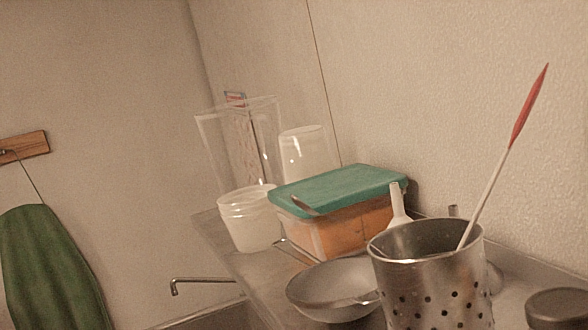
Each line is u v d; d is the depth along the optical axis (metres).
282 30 1.439
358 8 1.047
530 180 0.755
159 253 2.481
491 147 0.810
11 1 2.150
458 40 0.808
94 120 2.309
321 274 0.880
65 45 2.231
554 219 0.735
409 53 0.934
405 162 1.053
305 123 1.482
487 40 0.753
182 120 2.418
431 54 0.878
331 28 1.176
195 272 2.545
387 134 1.086
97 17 2.250
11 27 2.164
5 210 2.262
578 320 0.499
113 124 2.335
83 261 2.342
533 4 0.663
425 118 0.947
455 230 0.696
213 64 2.249
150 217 2.443
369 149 1.177
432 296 0.611
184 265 2.524
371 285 0.857
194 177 2.473
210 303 2.590
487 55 0.762
